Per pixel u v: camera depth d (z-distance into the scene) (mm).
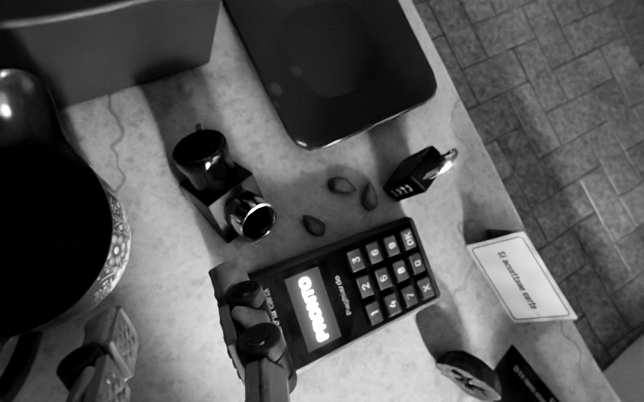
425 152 353
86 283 291
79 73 270
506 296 399
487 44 1717
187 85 342
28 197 280
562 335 425
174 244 319
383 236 350
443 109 424
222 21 362
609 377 1578
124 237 234
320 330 308
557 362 417
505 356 398
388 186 373
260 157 353
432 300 360
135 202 315
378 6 404
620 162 1851
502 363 395
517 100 1720
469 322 392
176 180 327
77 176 269
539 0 1855
